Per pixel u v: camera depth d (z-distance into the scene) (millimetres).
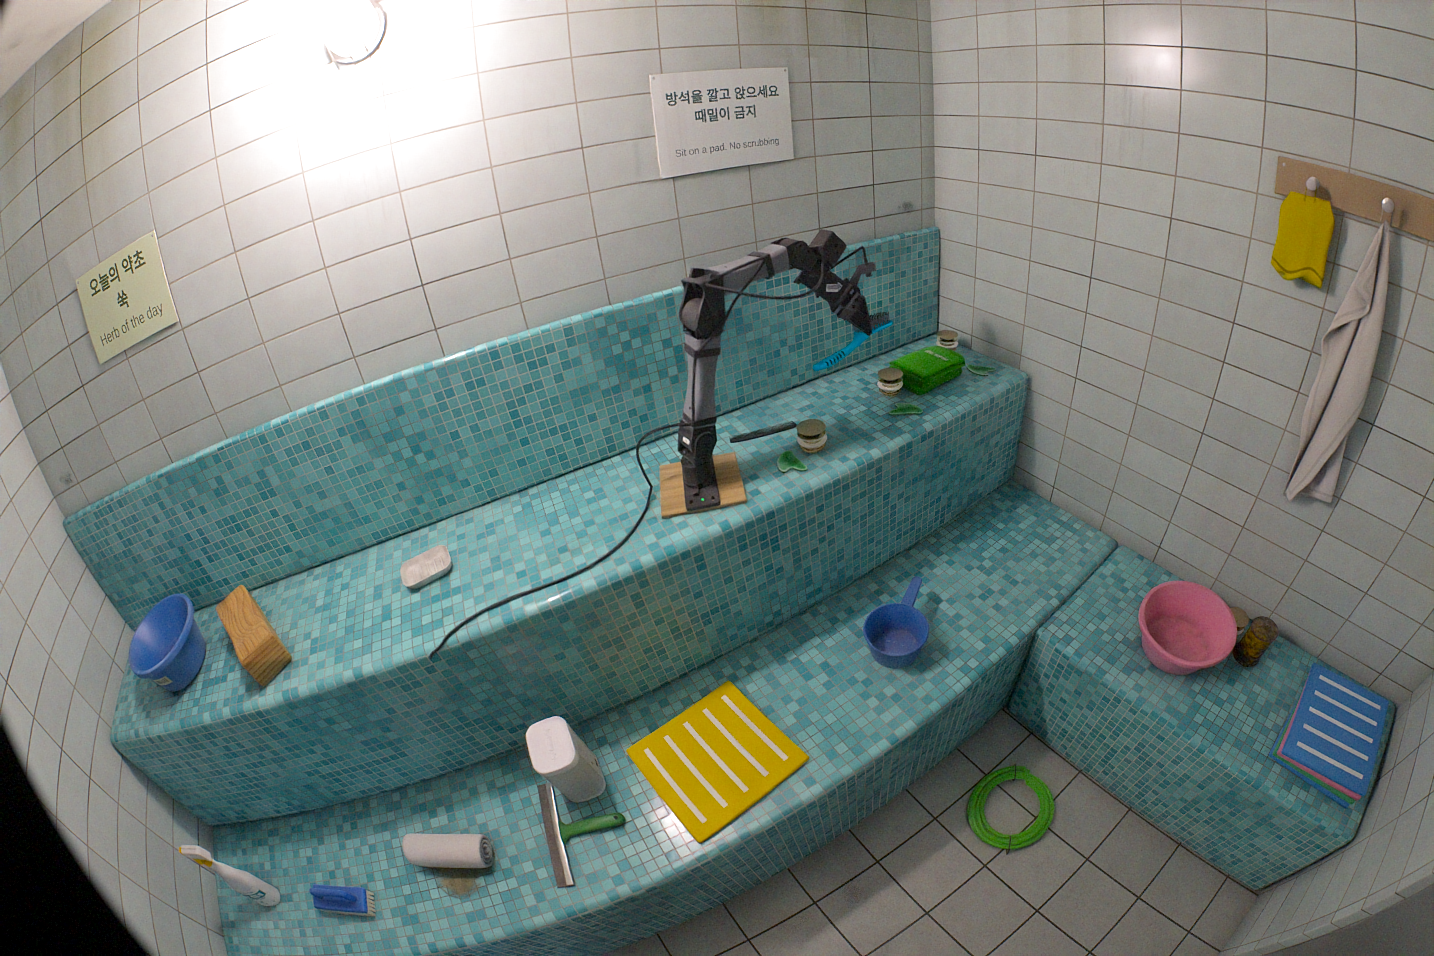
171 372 557
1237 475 1065
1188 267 1055
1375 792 491
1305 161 746
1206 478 1143
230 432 685
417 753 743
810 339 1526
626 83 1017
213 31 419
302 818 544
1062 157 1242
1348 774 543
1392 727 612
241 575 715
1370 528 764
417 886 530
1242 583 1088
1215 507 1133
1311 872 485
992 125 1384
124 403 467
